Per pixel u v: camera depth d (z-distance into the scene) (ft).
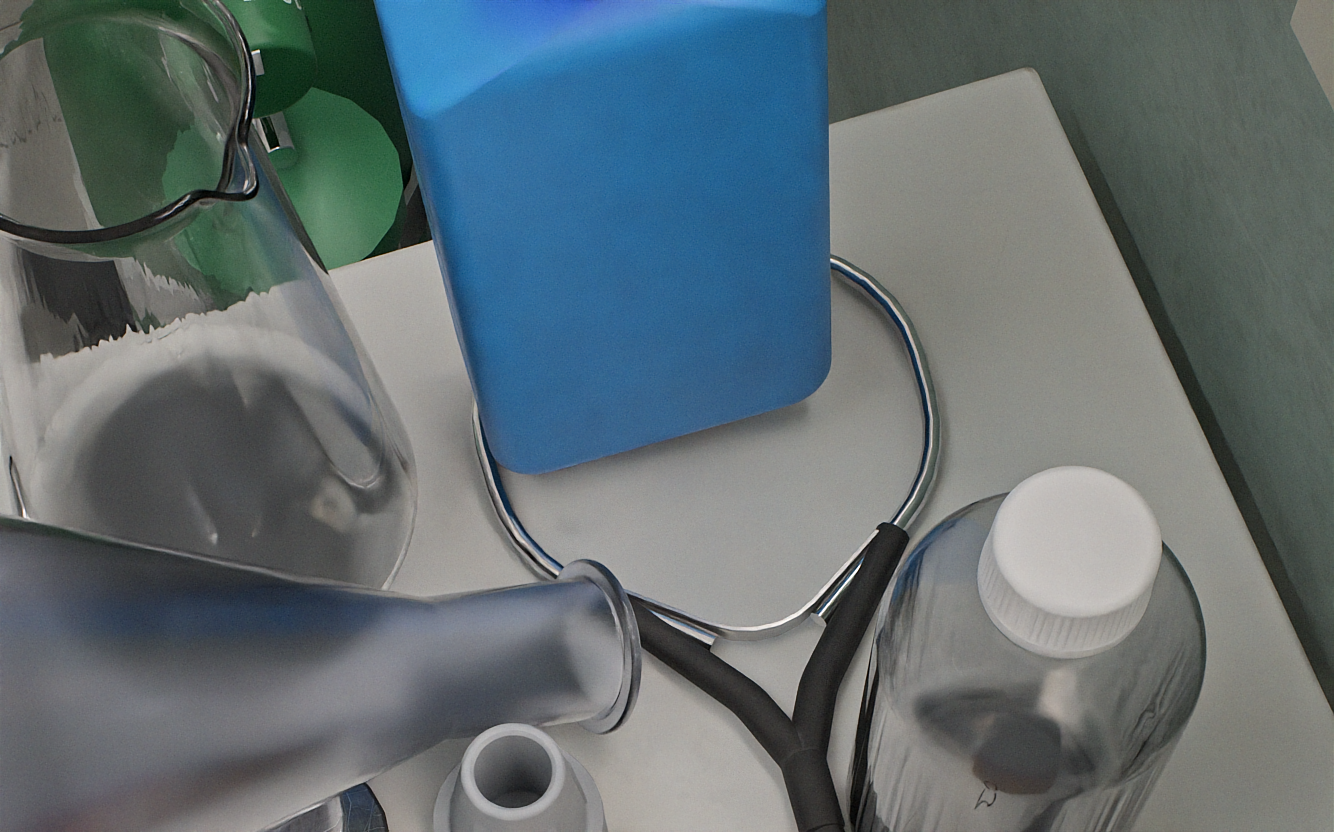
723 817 1.924
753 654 1.967
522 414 1.888
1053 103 2.261
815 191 1.740
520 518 2.007
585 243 1.724
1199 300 2.078
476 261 1.711
